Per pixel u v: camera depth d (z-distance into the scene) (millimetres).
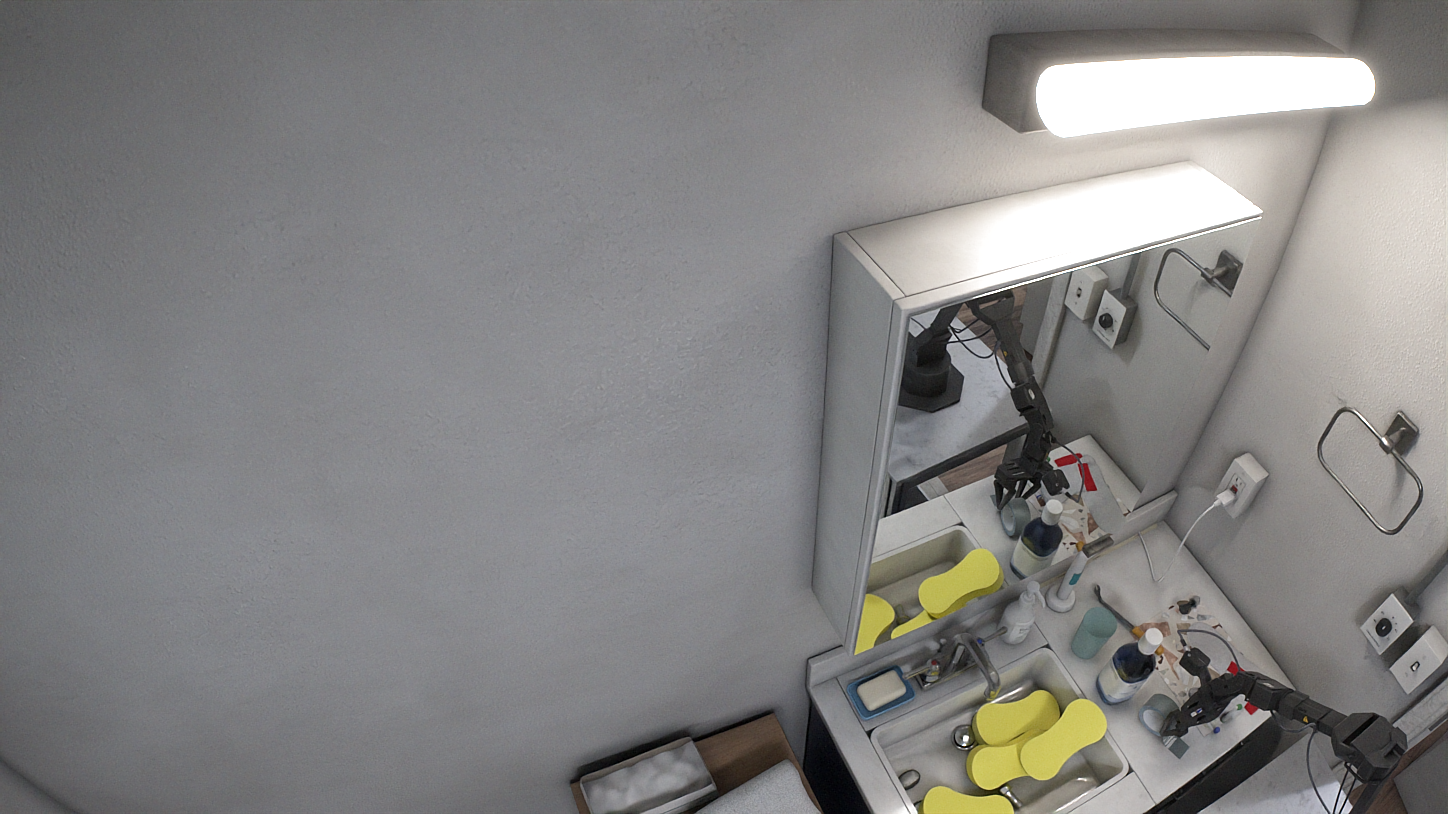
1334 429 1143
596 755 1344
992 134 751
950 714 1480
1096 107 604
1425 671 933
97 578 649
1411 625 1007
